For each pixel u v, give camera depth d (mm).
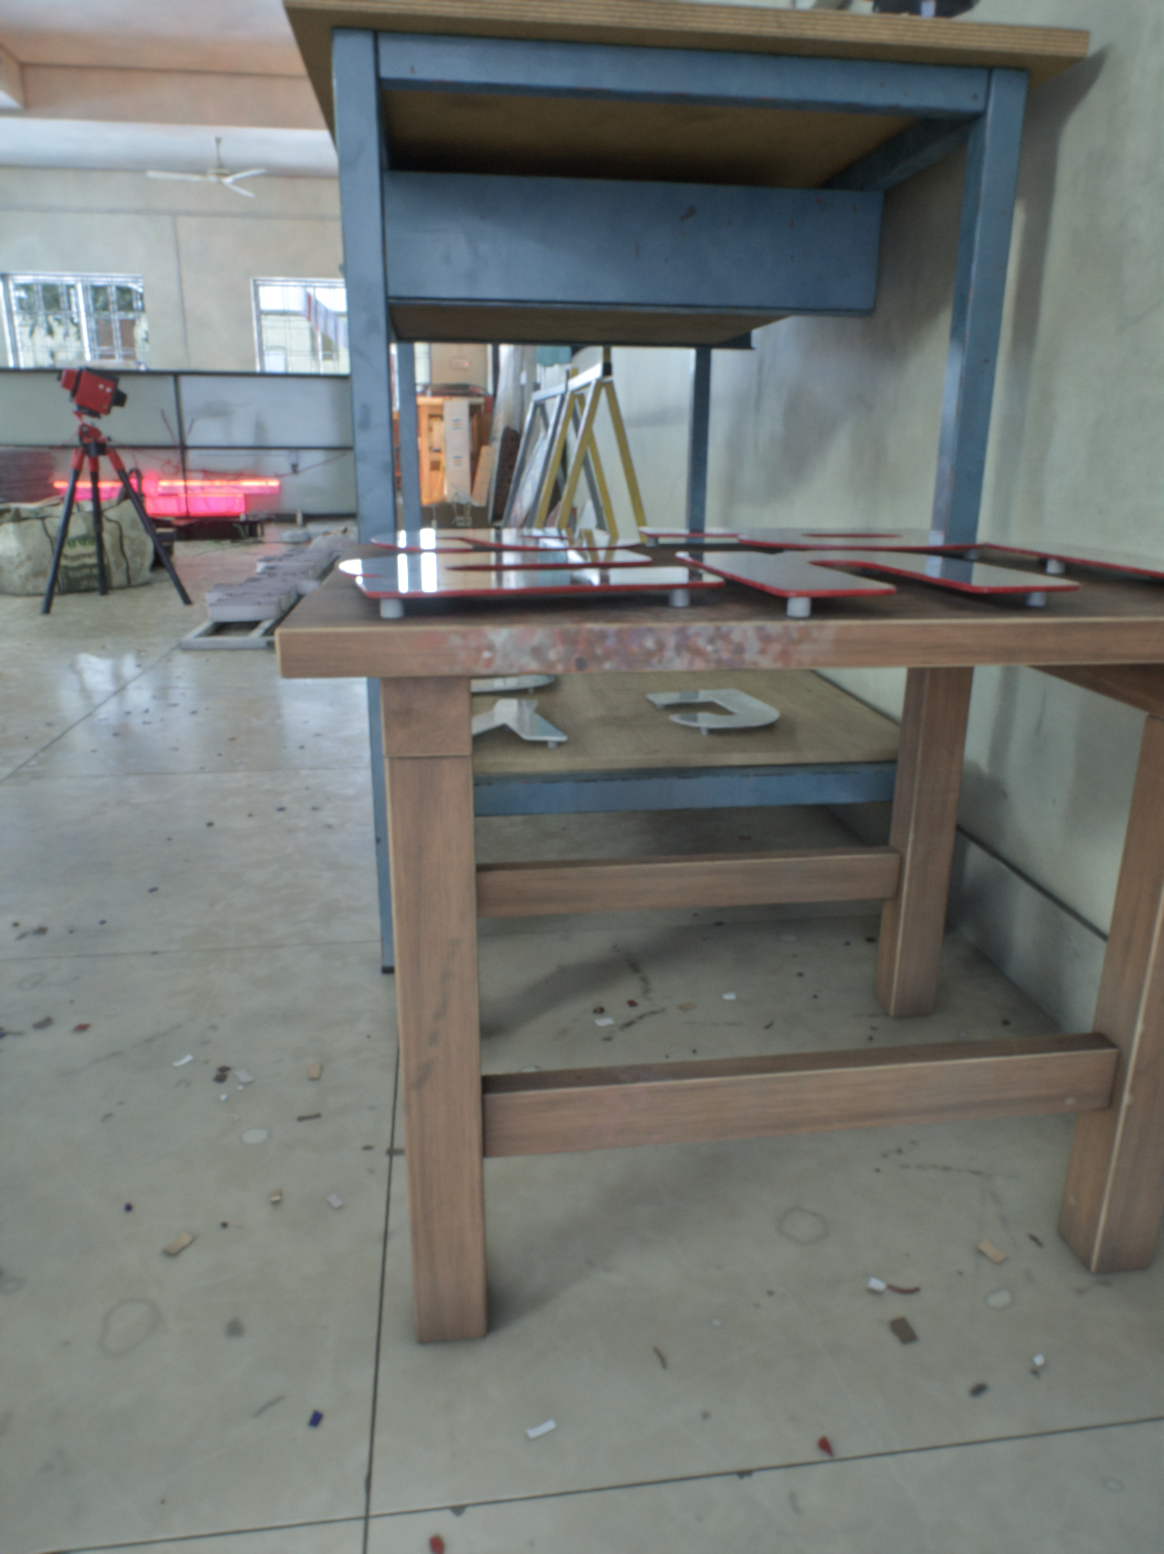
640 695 1229
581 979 975
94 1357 566
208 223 10568
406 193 1036
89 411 3006
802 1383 555
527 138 1032
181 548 4895
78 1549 468
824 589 467
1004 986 969
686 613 475
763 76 803
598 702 1193
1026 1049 591
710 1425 530
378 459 846
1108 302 818
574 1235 658
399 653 438
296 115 7744
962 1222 672
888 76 815
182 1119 767
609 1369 562
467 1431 526
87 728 1811
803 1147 743
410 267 1056
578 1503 490
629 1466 509
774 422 1652
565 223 1063
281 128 7756
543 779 957
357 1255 640
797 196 1084
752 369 1758
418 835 488
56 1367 559
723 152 1075
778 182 1195
